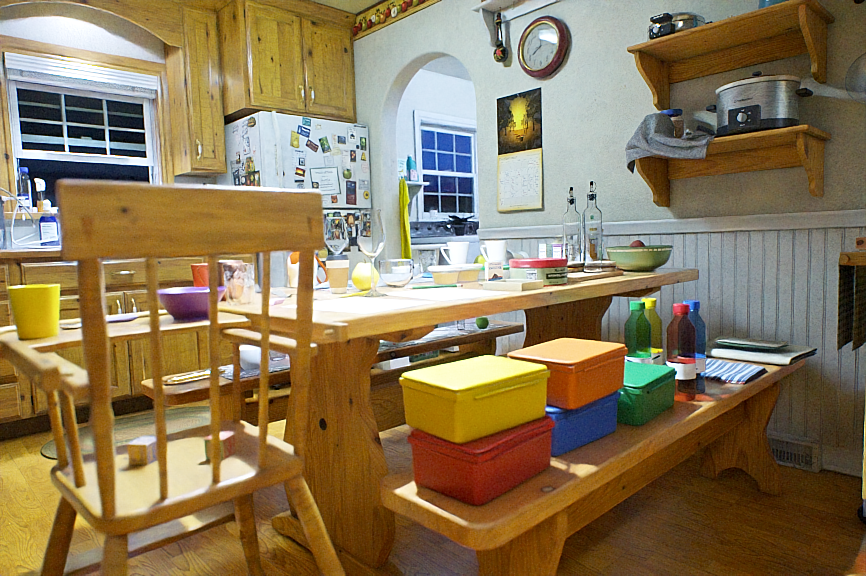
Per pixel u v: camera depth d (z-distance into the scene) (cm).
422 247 425.2
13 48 317.1
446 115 544.6
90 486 81.1
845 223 202.1
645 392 131.6
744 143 207.1
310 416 161.8
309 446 163.6
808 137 191.4
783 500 189.3
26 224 325.2
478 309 133.1
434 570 155.8
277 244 81.0
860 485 198.4
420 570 156.0
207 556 166.7
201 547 171.8
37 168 338.6
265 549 169.5
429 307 122.7
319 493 161.7
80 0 312.3
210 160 362.2
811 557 156.0
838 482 201.3
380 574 143.4
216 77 362.7
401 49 364.0
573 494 103.3
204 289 121.3
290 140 352.8
